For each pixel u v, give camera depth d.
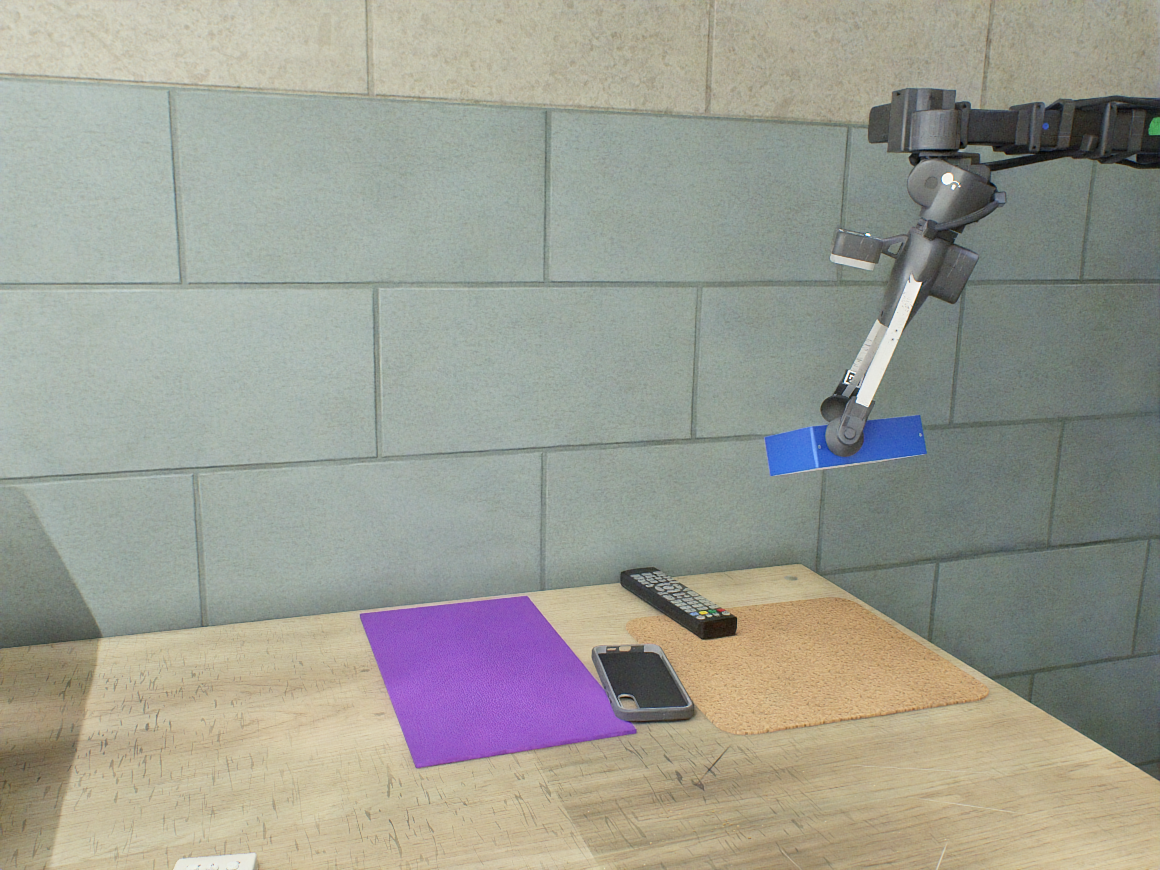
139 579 1.140
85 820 0.801
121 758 0.891
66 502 1.099
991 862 0.771
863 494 1.438
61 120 1.025
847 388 1.133
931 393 1.441
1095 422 1.550
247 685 1.030
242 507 1.161
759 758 0.911
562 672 1.061
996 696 1.039
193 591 1.162
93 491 1.106
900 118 1.027
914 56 1.323
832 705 1.005
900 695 1.029
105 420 1.095
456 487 1.239
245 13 1.059
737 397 1.341
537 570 1.298
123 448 1.107
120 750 0.904
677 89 1.227
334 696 1.010
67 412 1.081
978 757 0.920
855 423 1.022
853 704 1.008
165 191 1.069
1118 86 1.437
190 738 0.926
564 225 1.216
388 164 1.136
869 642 1.155
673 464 1.330
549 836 0.791
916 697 1.026
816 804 0.842
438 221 1.167
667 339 1.291
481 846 0.777
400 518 1.224
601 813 0.823
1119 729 1.705
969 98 1.362
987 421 1.483
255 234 1.106
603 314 1.256
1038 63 1.386
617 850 0.776
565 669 1.068
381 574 1.231
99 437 1.097
